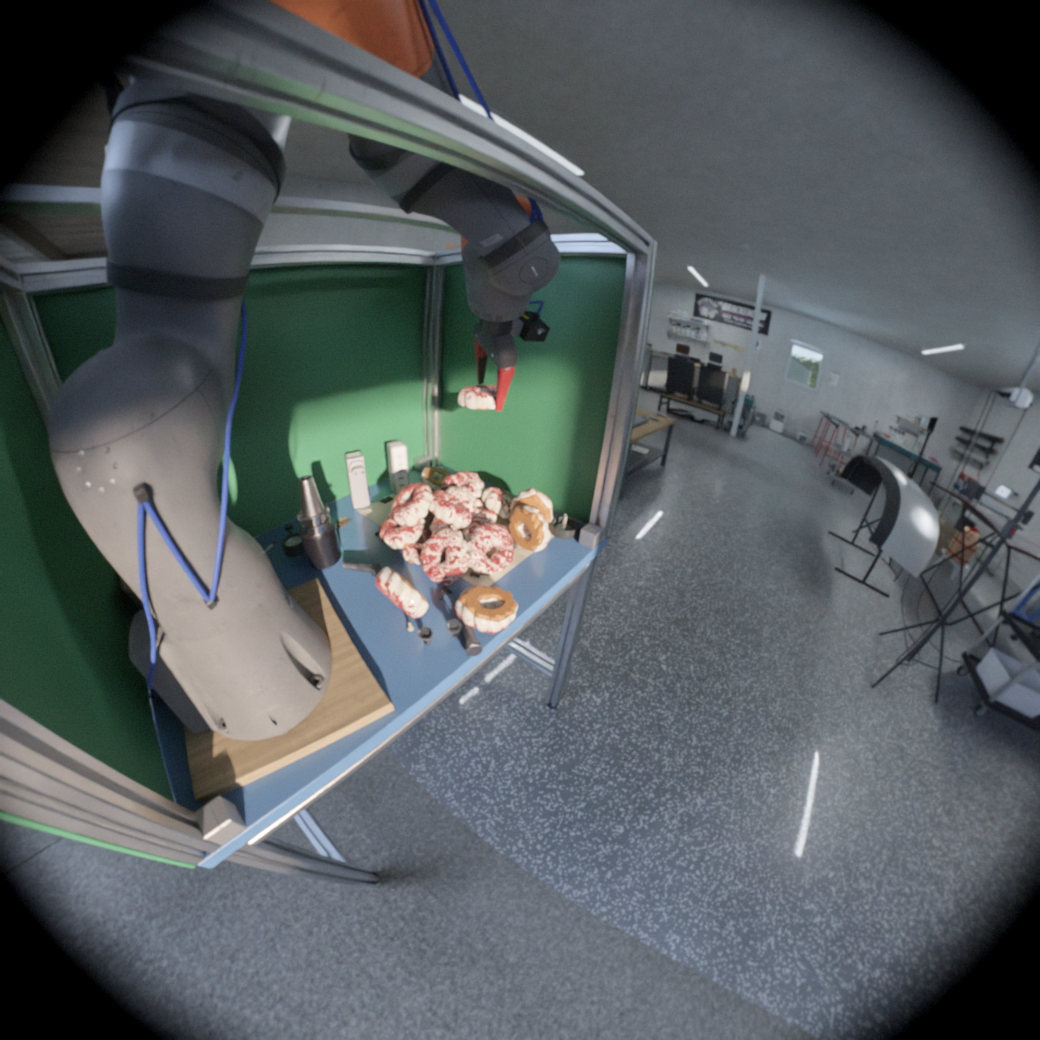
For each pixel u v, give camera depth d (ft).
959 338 6.444
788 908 1.560
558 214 10.187
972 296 3.948
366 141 0.589
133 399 0.440
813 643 4.685
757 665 4.388
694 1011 1.021
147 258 0.380
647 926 1.694
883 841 1.789
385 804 2.625
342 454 2.682
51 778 0.237
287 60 0.199
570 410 2.438
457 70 2.572
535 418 2.643
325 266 1.794
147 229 0.328
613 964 1.428
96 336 0.823
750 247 8.786
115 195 0.250
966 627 4.591
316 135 3.661
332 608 1.713
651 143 4.287
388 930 1.557
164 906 1.068
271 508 2.290
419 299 2.586
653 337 24.166
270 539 2.240
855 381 15.587
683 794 2.869
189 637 0.787
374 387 2.667
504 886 2.069
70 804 0.270
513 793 2.932
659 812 2.718
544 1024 1.039
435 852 2.288
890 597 5.724
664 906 1.839
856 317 11.097
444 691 1.547
